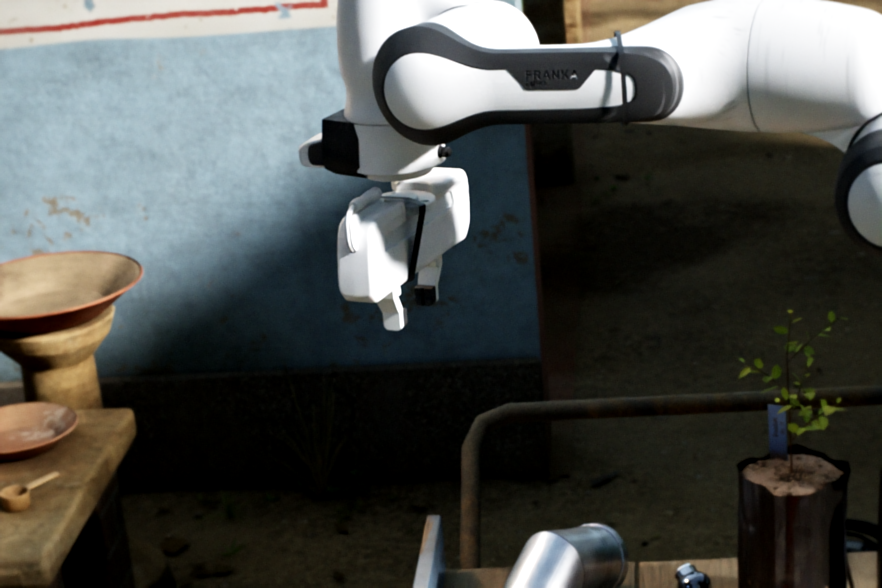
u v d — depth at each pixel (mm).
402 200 1674
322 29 3978
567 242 5932
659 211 6178
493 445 4262
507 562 3923
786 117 1454
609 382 4814
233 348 4251
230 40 4003
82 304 3705
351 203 1603
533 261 4120
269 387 4258
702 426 4501
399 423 4262
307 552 4044
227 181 4114
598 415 2401
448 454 4279
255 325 4227
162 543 4116
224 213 4140
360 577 3912
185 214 4149
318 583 3902
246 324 4228
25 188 4158
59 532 2942
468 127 1504
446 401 4234
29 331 3568
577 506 4151
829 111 1438
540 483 4267
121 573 3407
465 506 2339
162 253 4185
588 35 8970
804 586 1986
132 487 4376
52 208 4170
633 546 3935
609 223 6095
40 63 4055
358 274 1612
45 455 3228
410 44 1493
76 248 4198
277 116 4053
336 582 3900
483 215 4093
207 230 4157
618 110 1461
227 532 4170
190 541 4141
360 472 4239
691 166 6661
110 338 4268
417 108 1497
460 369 4204
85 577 3343
